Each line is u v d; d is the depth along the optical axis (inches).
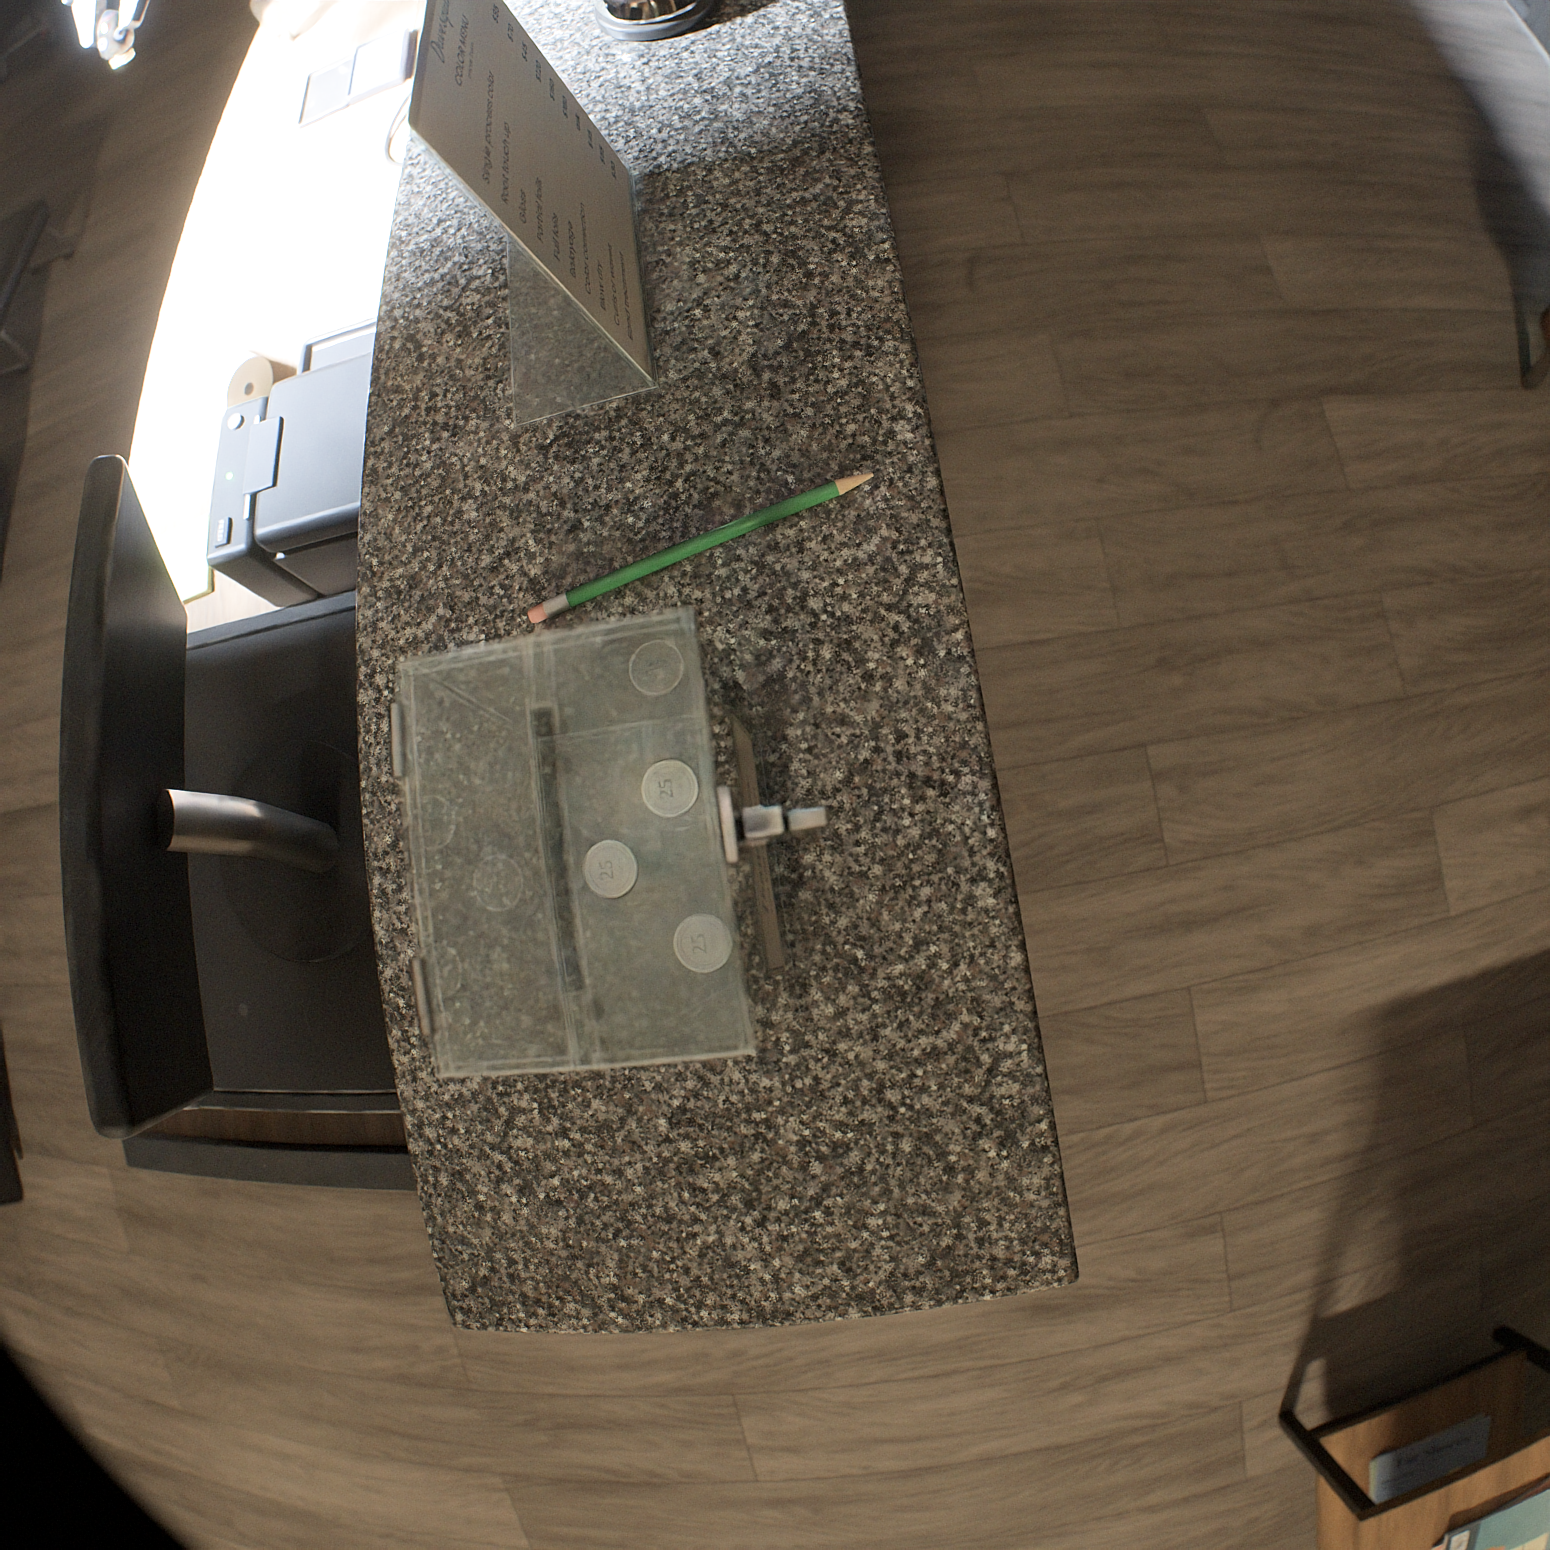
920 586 17.72
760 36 20.92
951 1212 15.35
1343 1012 55.77
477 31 12.71
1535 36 77.29
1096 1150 53.92
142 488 30.36
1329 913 57.13
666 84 20.52
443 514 17.93
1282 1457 48.67
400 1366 48.94
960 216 67.60
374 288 32.19
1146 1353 50.84
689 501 18.02
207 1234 50.05
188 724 24.41
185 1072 16.45
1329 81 72.82
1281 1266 52.10
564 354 18.73
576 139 16.67
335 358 31.14
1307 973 56.32
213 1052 22.29
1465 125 72.62
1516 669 60.79
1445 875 57.67
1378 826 58.34
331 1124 25.63
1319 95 72.26
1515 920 57.01
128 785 15.18
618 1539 46.52
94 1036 11.86
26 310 67.53
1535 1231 52.05
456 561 17.72
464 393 18.53
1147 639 60.71
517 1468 47.57
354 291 32.18
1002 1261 15.15
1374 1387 49.76
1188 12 74.26
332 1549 43.86
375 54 34.88
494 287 19.13
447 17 11.65
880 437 18.35
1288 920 57.03
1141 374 64.84
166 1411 45.49
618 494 18.04
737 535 17.69
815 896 16.51
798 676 17.33
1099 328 65.59
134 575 15.88
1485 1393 44.96
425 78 10.88
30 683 58.70
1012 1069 15.92
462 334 18.86
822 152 19.96
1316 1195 53.16
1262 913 57.12
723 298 19.03
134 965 14.08
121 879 14.03
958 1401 50.06
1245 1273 52.04
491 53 13.19
